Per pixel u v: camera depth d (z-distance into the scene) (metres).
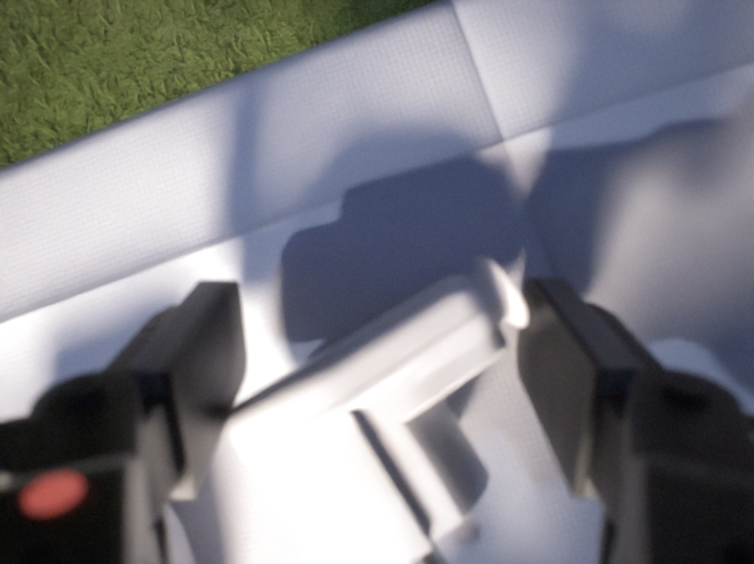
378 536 0.081
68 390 0.062
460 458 0.089
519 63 0.117
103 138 0.128
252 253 0.122
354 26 0.882
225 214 0.123
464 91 0.118
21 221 0.129
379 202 0.119
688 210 0.112
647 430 0.056
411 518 0.082
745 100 0.111
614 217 0.114
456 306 0.090
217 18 0.908
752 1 0.112
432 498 0.084
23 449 0.054
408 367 0.086
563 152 0.115
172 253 0.124
